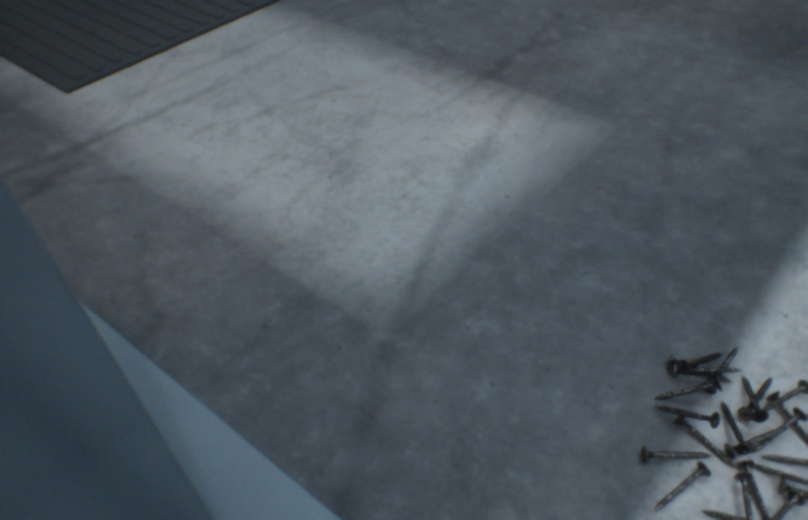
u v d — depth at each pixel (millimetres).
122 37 666
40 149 532
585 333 383
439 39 657
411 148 522
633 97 571
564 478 319
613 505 309
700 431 336
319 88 593
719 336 380
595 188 481
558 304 400
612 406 348
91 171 508
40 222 466
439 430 339
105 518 208
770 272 416
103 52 641
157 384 354
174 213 470
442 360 371
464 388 358
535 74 603
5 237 147
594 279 415
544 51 635
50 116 568
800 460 319
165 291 415
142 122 558
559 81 593
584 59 622
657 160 504
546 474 321
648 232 445
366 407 350
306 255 436
